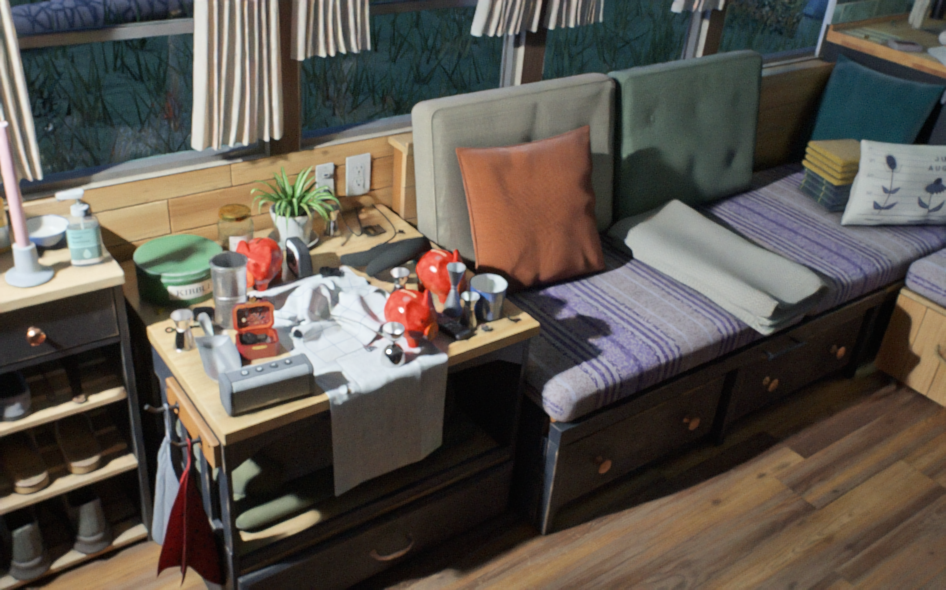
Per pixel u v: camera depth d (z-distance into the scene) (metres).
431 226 2.382
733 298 2.392
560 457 2.173
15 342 1.750
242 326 1.883
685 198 2.918
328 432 2.129
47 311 1.760
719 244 2.654
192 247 2.057
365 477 1.930
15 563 2.001
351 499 2.076
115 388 1.962
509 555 2.237
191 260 2.007
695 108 2.826
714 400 2.546
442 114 2.279
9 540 1.981
